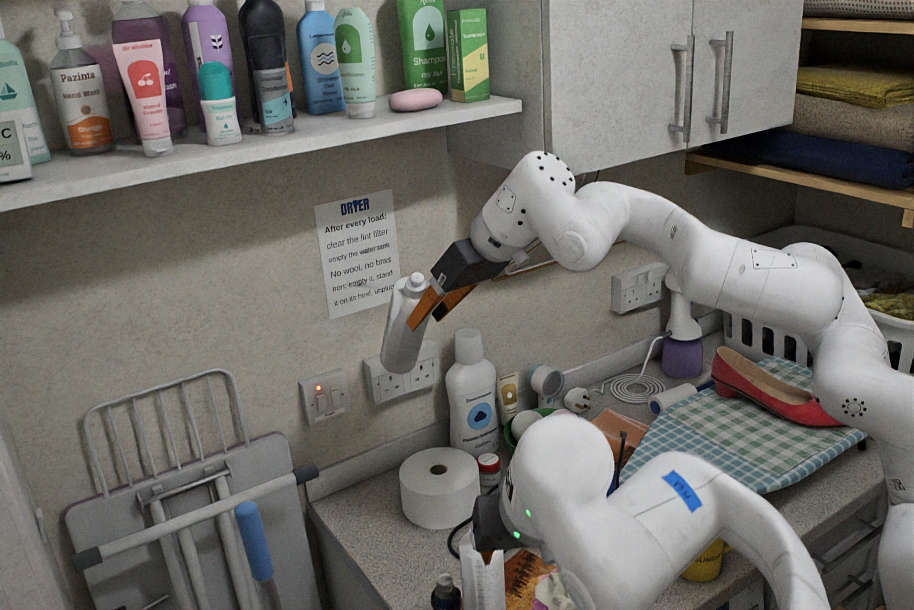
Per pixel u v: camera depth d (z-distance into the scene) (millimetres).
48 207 1073
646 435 1448
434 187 1418
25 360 1118
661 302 1875
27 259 1078
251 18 1057
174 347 1239
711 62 1285
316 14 1110
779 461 1343
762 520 520
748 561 1249
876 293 1637
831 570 1474
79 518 1204
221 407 1317
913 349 1483
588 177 1618
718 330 2022
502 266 1055
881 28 1305
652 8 1177
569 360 1758
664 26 1202
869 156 1400
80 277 1126
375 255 1391
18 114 866
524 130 1196
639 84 1211
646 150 1263
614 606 515
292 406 1394
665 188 1759
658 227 948
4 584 788
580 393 1683
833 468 1456
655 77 1225
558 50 1105
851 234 1946
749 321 1978
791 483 1304
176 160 924
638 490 555
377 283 1412
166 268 1193
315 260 1330
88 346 1163
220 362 1291
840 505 1357
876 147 1403
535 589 1219
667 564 529
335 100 1163
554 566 1270
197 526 1319
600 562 520
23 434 1148
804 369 1631
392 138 1340
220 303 1259
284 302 1323
